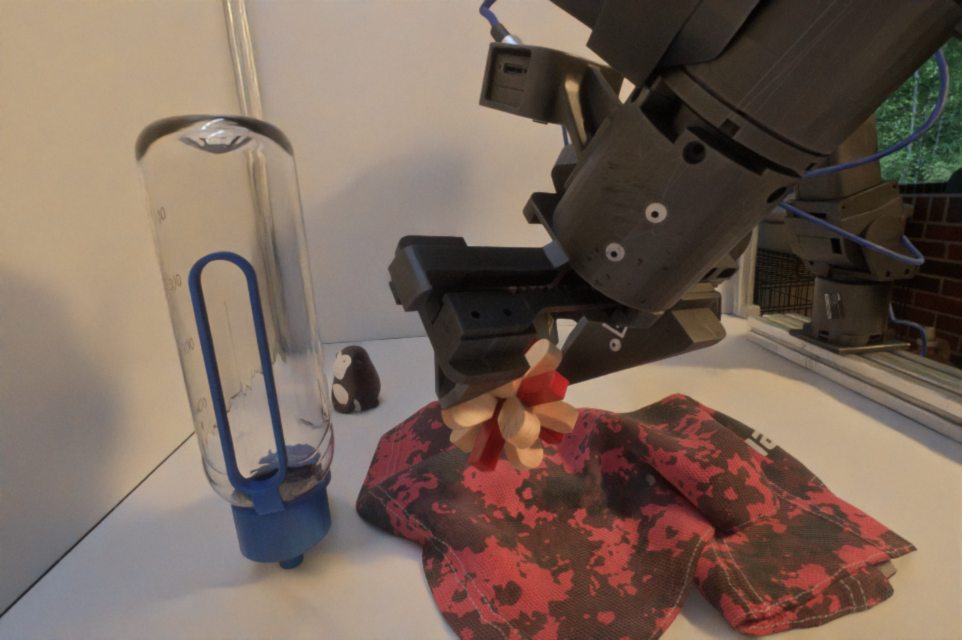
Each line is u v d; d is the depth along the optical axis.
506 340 0.155
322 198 0.662
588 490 0.302
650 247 0.152
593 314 0.194
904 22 0.106
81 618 0.252
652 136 0.139
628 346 0.240
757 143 0.126
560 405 0.240
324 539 0.300
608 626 0.226
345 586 0.263
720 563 0.242
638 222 0.150
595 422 0.326
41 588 0.274
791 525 0.275
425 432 0.372
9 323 0.274
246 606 0.253
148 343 0.396
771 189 0.137
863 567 0.236
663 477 0.302
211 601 0.258
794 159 0.130
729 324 0.687
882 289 0.456
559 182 0.350
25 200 0.290
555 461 0.324
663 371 0.532
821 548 0.250
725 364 0.542
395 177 0.662
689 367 0.539
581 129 0.185
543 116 0.191
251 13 0.604
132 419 0.370
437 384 0.227
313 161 0.650
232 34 0.591
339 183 0.659
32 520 0.280
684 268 0.157
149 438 0.389
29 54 0.301
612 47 0.136
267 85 0.625
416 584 0.261
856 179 0.428
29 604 0.263
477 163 0.665
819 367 0.496
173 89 0.461
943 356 1.858
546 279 0.179
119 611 0.255
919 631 0.218
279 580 0.270
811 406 0.433
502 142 0.661
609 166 0.153
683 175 0.137
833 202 0.430
